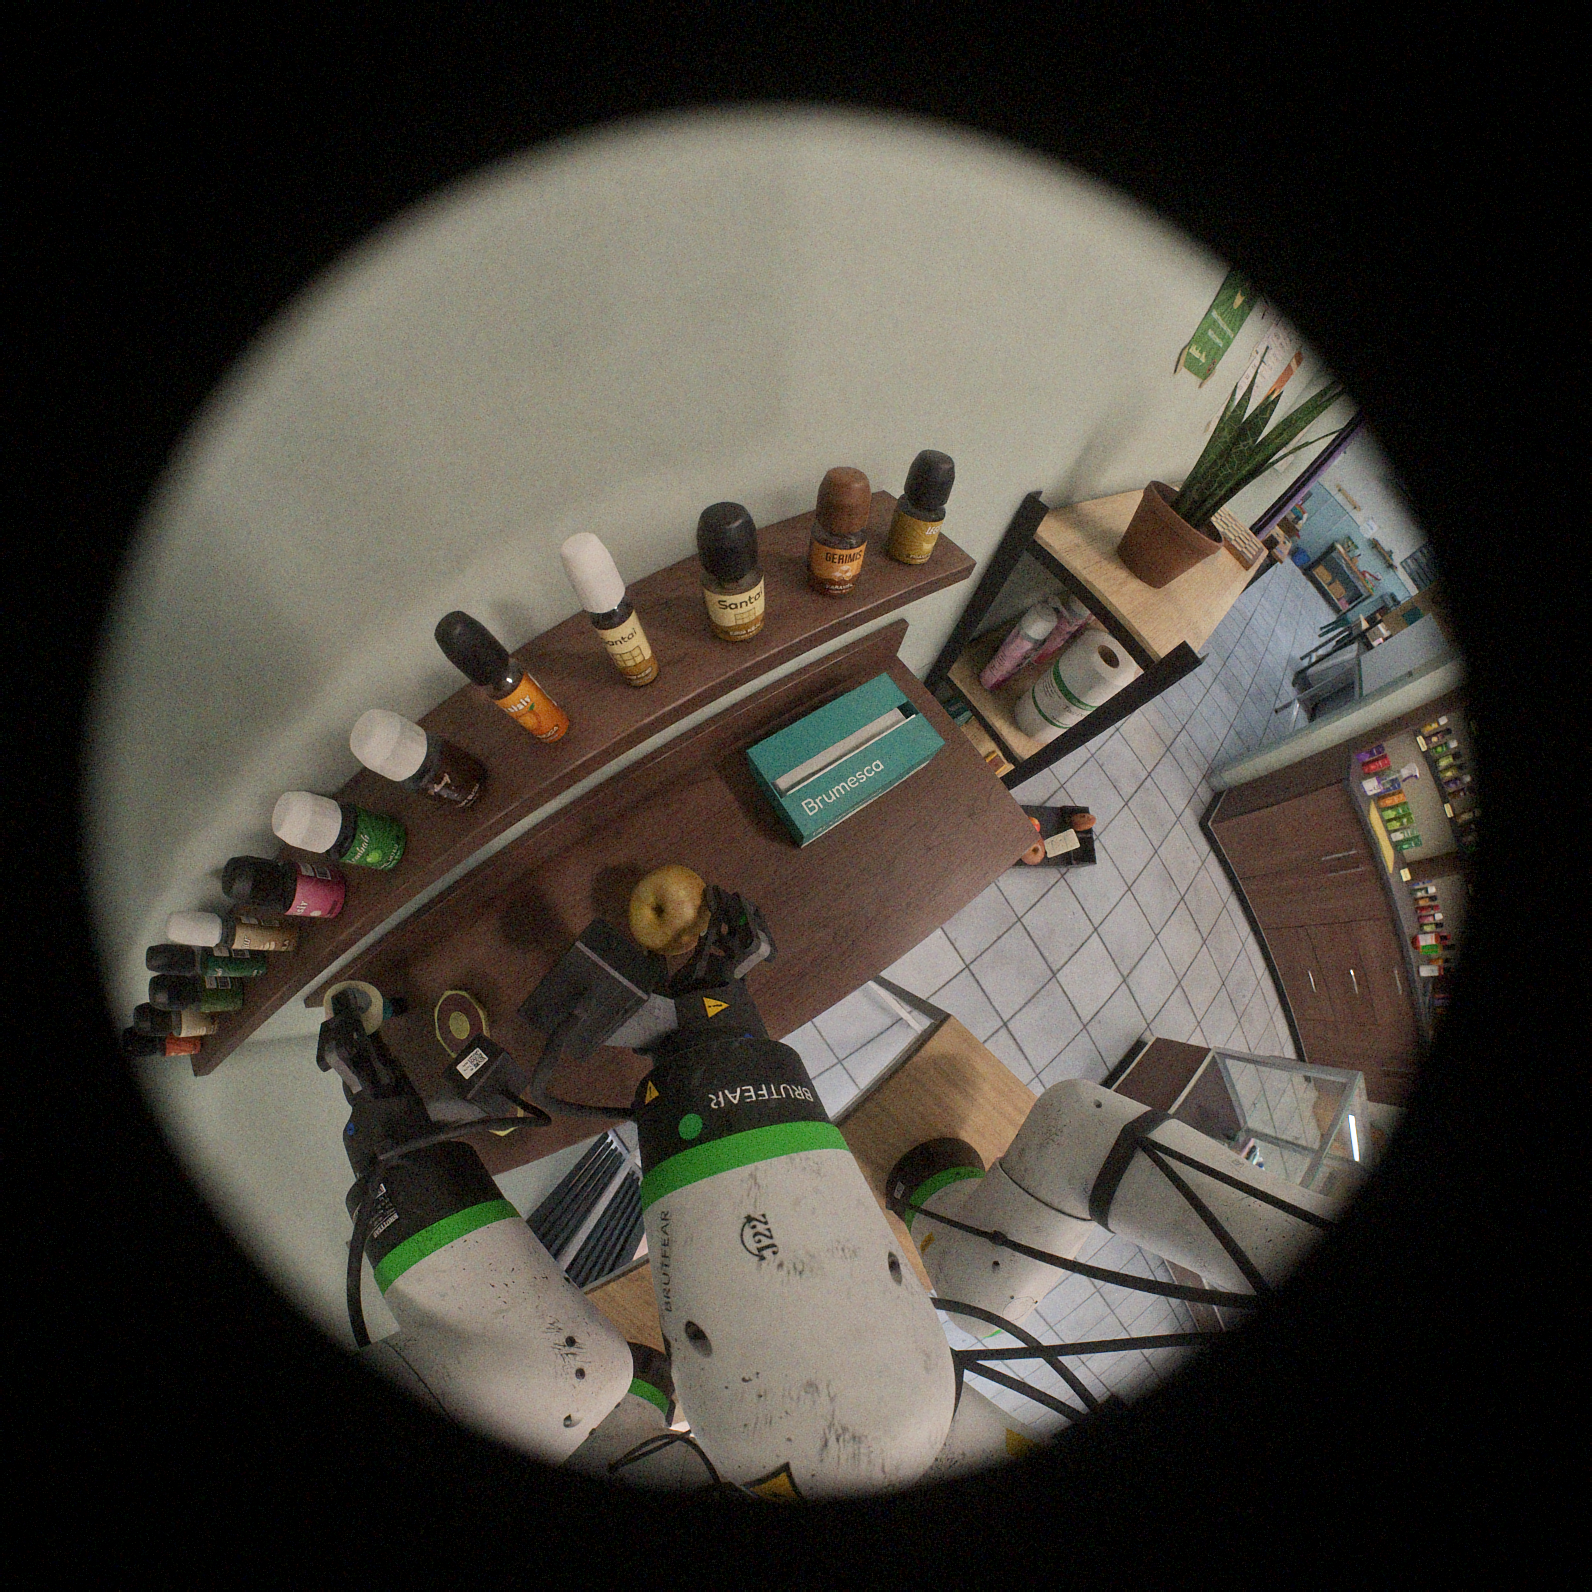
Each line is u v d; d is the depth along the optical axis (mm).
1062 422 262
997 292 122
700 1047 168
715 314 107
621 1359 86
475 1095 185
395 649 159
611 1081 382
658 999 201
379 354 53
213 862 128
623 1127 1129
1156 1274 714
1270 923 1128
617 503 178
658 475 176
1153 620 350
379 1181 102
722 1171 111
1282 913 1052
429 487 110
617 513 184
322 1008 374
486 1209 129
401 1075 201
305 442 57
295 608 100
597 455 147
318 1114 326
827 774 422
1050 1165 242
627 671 189
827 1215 97
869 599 225
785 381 155
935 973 1311
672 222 61
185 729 79
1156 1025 1185
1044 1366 598
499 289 59
